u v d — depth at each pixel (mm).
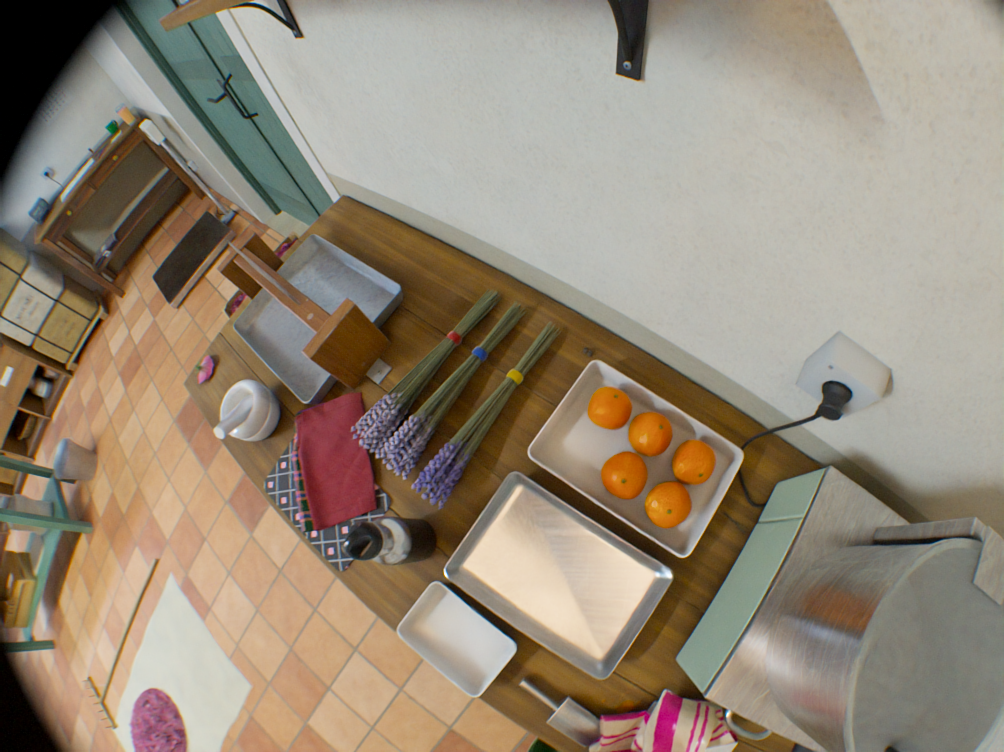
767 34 182
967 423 327
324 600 1384
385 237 816
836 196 260
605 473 585
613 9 199
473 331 728
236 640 1313
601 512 622
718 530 605
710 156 307
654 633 560
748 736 441
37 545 1196
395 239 812
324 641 1330
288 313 762
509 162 472
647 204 409
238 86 871
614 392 607
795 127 233
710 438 625
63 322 1620
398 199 749
